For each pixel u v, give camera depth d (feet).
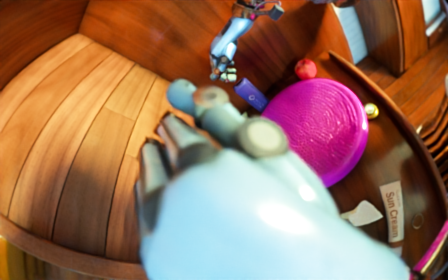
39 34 0.371
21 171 0.316
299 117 1.301
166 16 1.075
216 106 0.233
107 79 1.024
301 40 1.343
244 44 1.393
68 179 0.540
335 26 1.148
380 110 0.810
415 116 1.725
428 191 0.347
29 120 0.423
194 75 1.631
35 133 0.447
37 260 0.187
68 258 0.314
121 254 0.555
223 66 1.123
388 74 2.457
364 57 3.178
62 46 0.724
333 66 1.272
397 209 0.490
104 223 0.584
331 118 1.075
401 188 0.543
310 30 1.237
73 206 0.501
